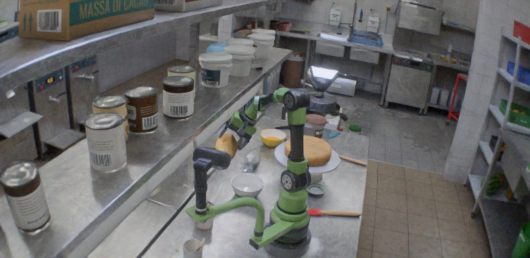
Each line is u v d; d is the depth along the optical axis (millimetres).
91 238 911
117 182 805
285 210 1190
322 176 1753
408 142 4385
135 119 1019
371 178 3526
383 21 5659
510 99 2519
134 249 1176
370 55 5367
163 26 804
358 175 1786
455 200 3215
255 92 2241
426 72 5031
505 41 2847
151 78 5798
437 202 3178
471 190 3393
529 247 1824
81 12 580
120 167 856
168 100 1128
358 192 1644
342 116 2516
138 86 1076
